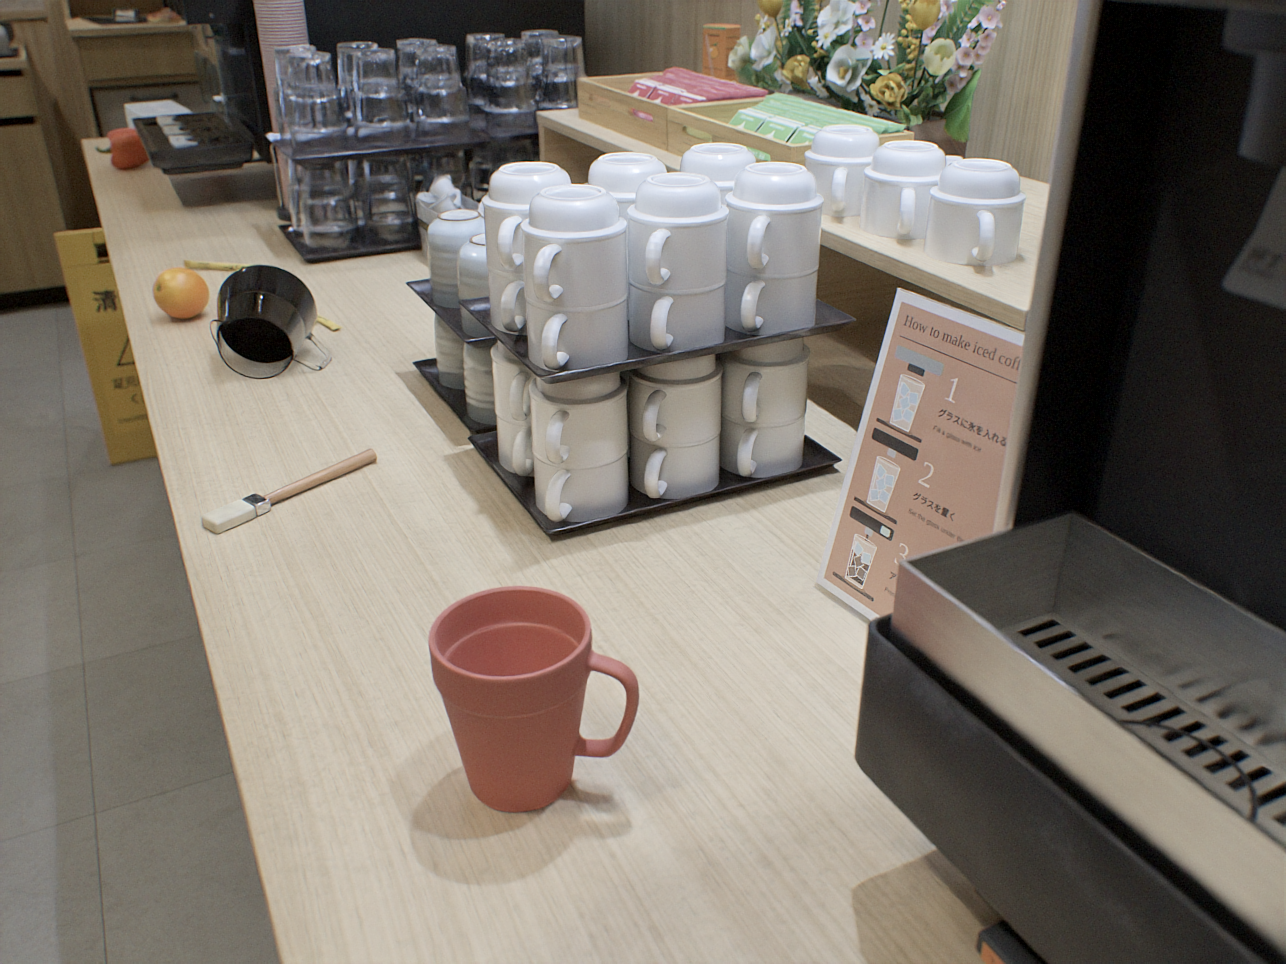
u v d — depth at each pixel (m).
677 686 0.765
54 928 1.615
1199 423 0.506
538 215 0.855
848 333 1.387
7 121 3.818
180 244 1.764
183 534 0.953
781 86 1.513
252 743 0.715
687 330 0.924
